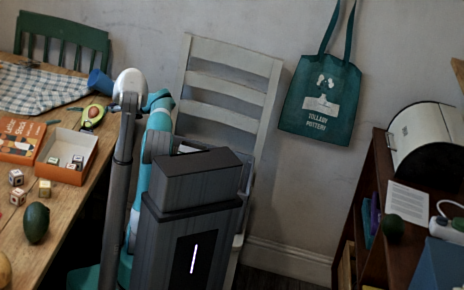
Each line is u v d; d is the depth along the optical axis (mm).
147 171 1849
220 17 2612
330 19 2555
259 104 2648
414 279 1676
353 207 2815
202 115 2707
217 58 2625
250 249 3035
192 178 1641
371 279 2359
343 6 2527
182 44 2603
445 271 1535
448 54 2549
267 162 2855
